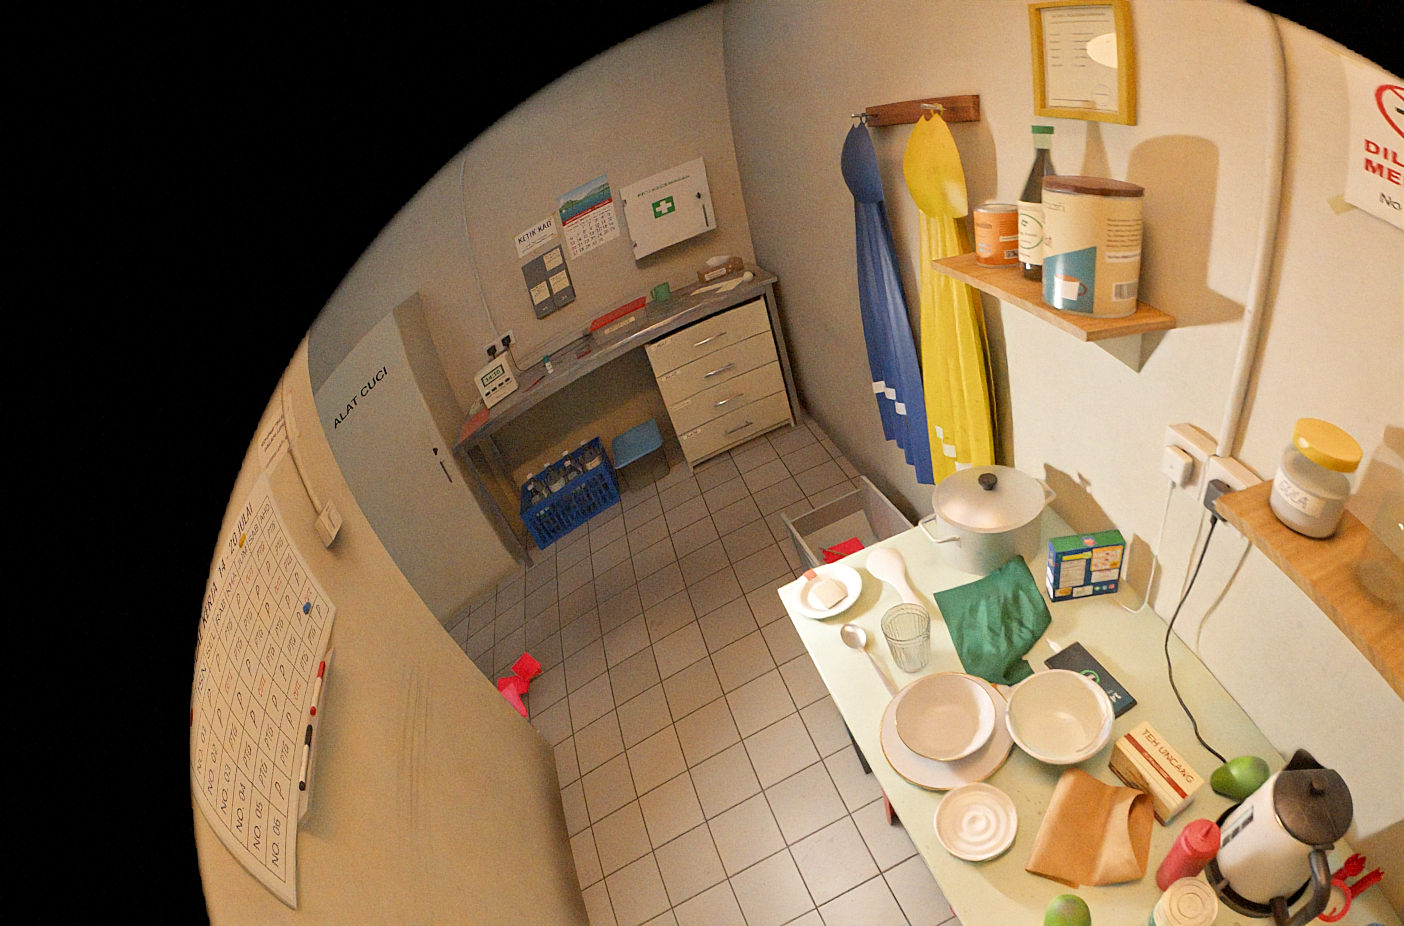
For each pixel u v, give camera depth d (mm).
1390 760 739
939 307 1075
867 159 859
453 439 1778
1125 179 556
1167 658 1068
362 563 853
